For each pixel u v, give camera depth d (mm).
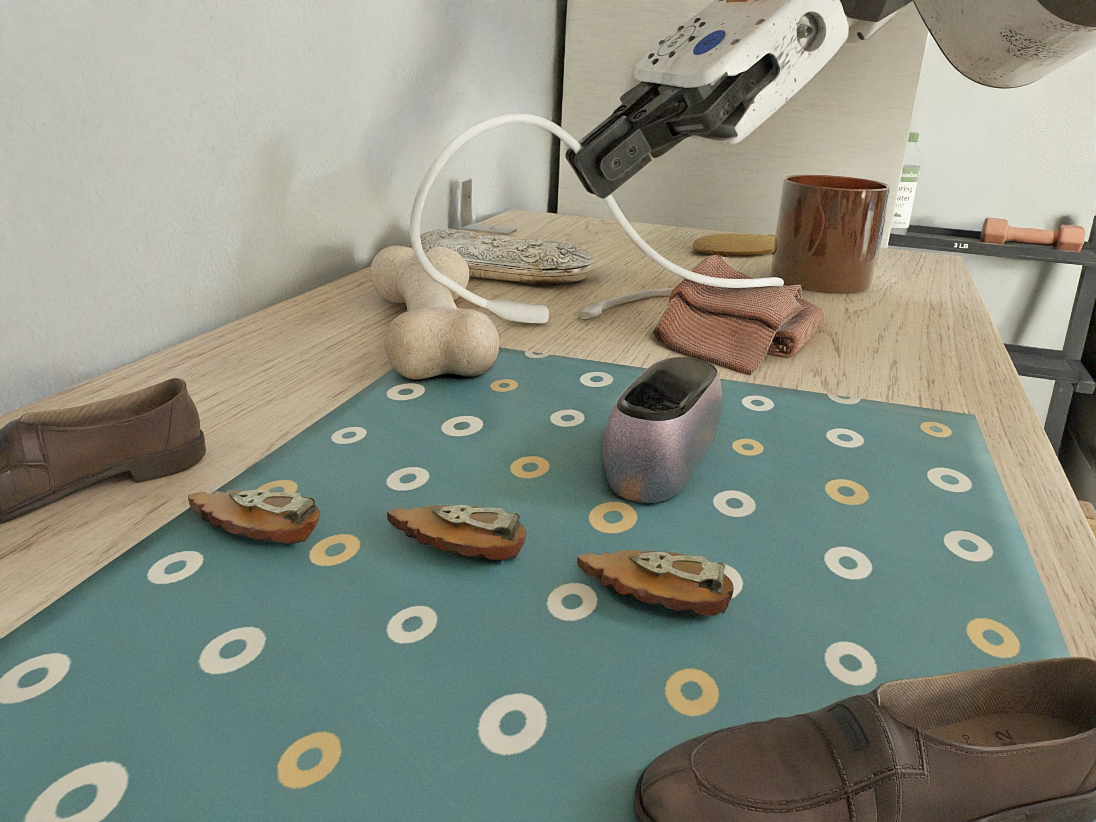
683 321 524
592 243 792
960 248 1684
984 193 1856
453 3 775
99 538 299
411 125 739
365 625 260
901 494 354
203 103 502
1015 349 1802
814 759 191
